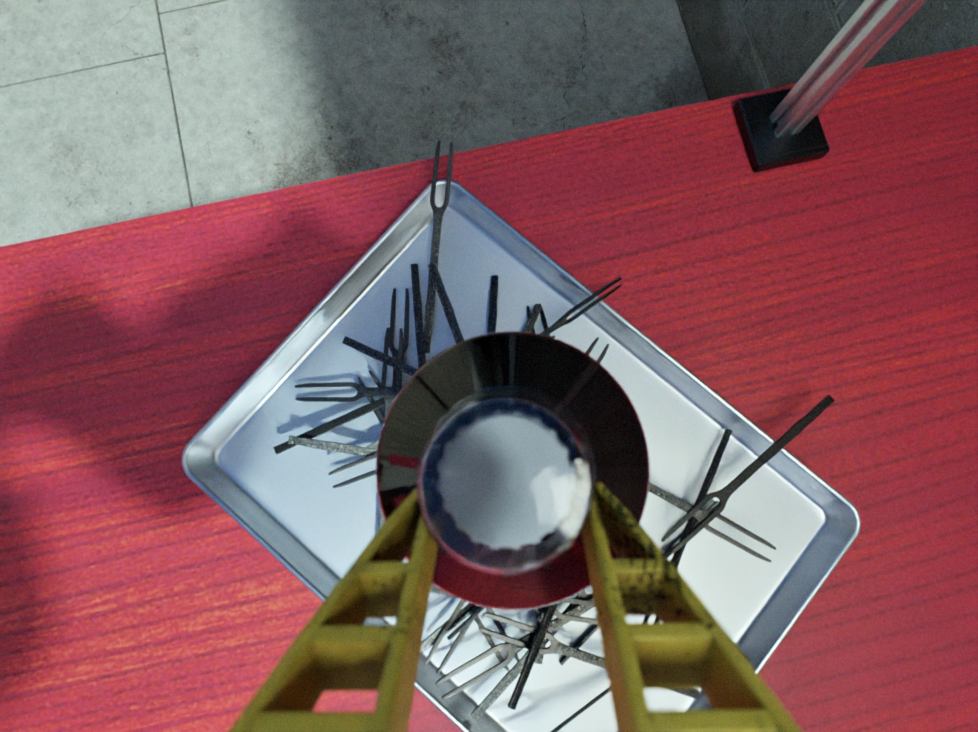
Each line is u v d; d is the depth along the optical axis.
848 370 0.393
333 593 0.096
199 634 0.360
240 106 1.264
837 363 0.394
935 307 0.401
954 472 0.383
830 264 0.405
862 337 0.397
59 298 0.393
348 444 0.356
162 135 1.250
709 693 0.090
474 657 0.335
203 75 1.274
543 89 1.281
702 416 0.385
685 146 0.418
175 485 0.375
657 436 0.383
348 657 0.089
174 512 0.372
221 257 0.399
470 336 0.392
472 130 1.262
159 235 0.401
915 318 0.400
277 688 0.080
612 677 0.089
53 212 1.219
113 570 0.366
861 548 0.374
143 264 0.398
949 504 0.380
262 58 1.283
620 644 0.085
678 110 0.422
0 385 0.383
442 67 1.286
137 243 0.400
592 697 0.357
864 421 0.388
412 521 0.121
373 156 1.249
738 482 0.355
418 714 0.355
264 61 1.282
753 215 0.410
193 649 0.359
